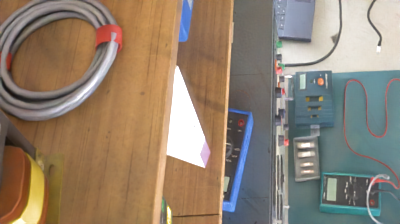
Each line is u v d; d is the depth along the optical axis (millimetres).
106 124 539
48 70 566
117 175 516
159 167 521
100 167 520
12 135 471
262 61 1283
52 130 537
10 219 438
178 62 926
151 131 536
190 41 944
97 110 546
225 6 977
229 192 1103
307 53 1770
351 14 1837
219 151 855
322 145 1627
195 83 908
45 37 584
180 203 819
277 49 1432
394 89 1709
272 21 1335
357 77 1728
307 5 1827
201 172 840
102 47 565
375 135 1637
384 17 1831
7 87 545
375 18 1829
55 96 540
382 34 1801
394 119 1664
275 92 1308
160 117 542
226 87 905
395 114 1671
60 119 542
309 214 1536
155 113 544
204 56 931
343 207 1502
